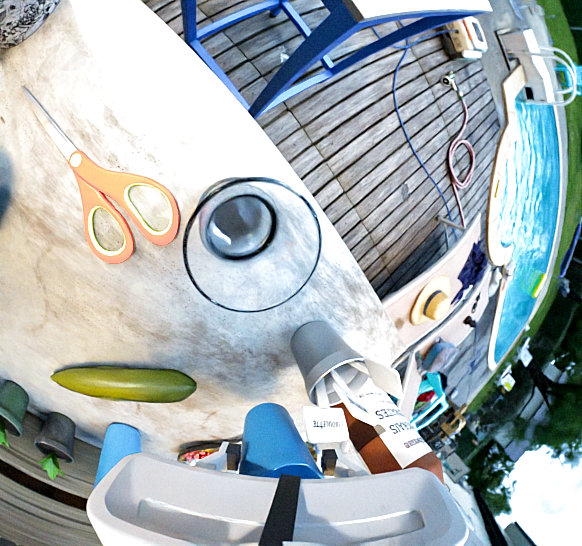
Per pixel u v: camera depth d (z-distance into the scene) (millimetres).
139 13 71
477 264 1348
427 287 1194
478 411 10936
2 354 118
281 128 892
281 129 894
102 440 217
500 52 978
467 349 2993
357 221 1229
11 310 115
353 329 275
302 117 897
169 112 121
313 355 202
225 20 497
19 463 85
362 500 84
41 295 129
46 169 97
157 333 187
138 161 128
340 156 1038
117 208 135
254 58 725
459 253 1187
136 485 71
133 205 139
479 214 1193
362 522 70
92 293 150
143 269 161
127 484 68
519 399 9133
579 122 2782
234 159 153
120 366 185
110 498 52
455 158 1294
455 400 4632
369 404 224
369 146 1061
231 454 134
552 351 9040
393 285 1572
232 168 155
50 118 82
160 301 177
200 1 481
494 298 2646
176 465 99
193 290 184
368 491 91
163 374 181
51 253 123
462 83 1039
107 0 51
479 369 4283
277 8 547
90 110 96
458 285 1335
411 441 182
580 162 3666
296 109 872
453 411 3382
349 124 976
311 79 714
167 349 197
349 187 1127
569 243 6328
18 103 59
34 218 105
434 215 1443
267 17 613
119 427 206
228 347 221
